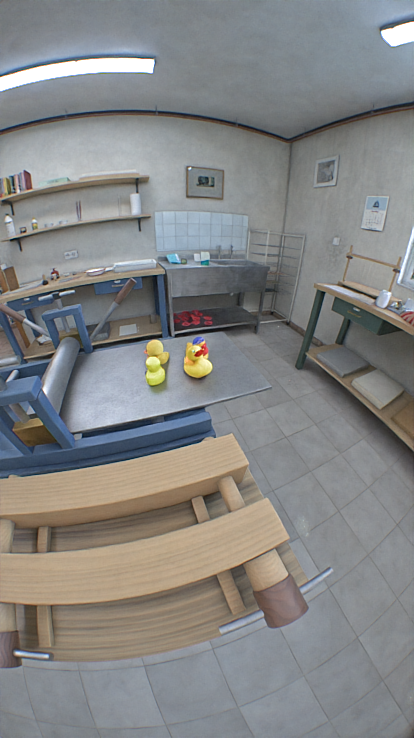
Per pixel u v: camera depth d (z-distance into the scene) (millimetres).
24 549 237
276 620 150
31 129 946
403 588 442
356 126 1005
